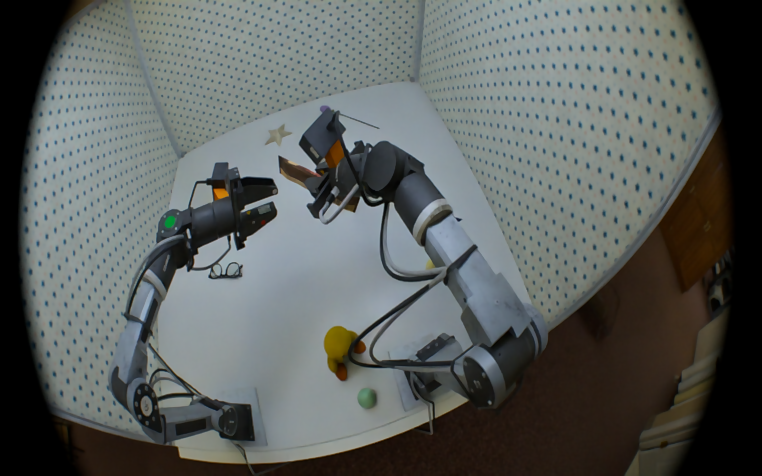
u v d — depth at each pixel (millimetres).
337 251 785
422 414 585
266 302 708
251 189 421
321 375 625
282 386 604
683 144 129
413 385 567
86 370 202
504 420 1166
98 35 227
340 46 976
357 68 1081
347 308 709
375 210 851
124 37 387
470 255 286
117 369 182
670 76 118
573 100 403
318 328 682
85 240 296
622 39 204
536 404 1182
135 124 582
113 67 367
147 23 467
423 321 695
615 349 1242
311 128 399
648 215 252
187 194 889
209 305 689
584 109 379
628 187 300
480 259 282
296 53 930
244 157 967
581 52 329
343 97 1128
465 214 850
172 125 866
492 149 780
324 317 696
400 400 600
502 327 237
